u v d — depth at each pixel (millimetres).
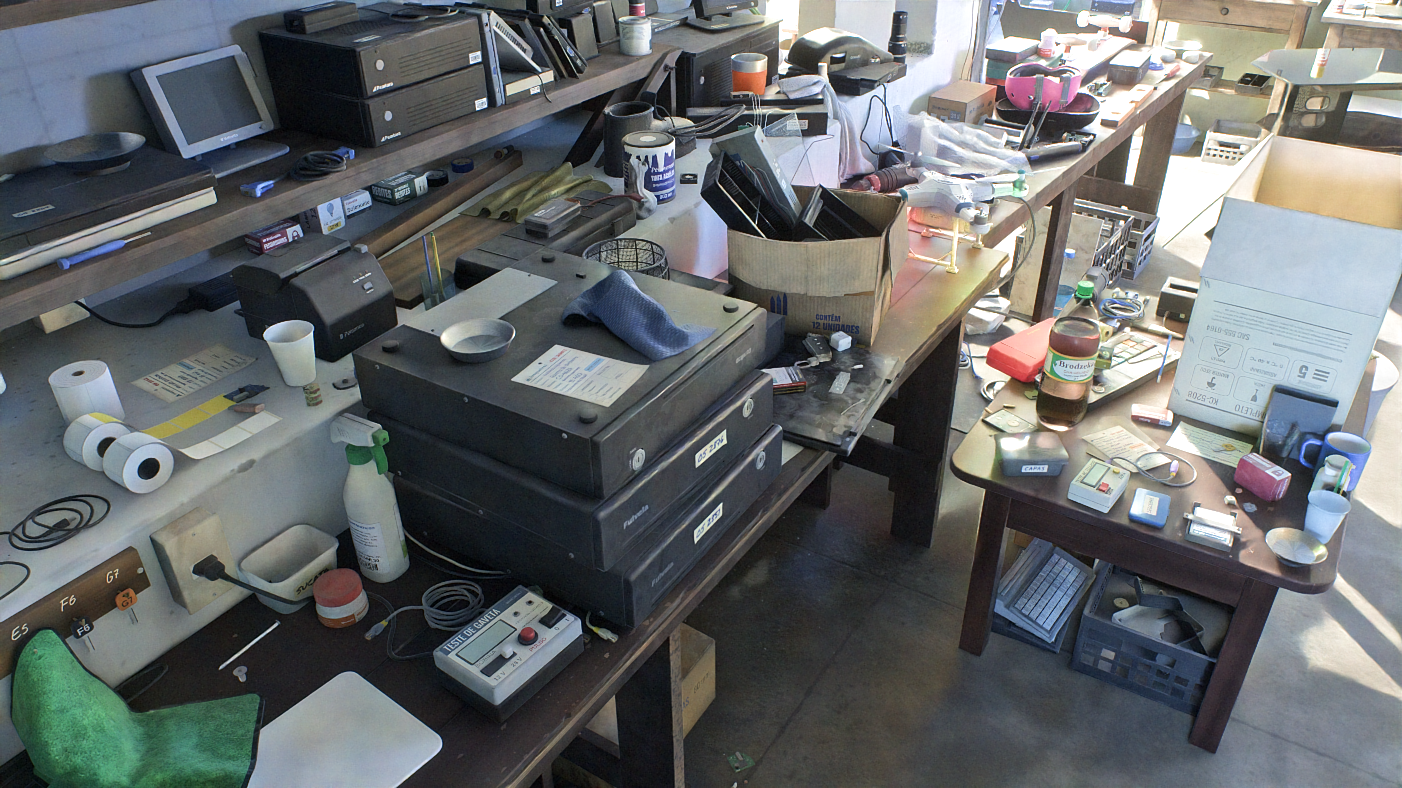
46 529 1261
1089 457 2150
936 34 3159
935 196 2258
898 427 2843
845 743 2211
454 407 1341
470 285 1793
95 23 1645
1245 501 2020
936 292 2203
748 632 2492
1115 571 2643
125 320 1727
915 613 2542
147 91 1671
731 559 1537
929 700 2309
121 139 1638
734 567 2691
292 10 1930
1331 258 1922
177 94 1703
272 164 1797
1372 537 2769
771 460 1593
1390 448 3118
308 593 1404
